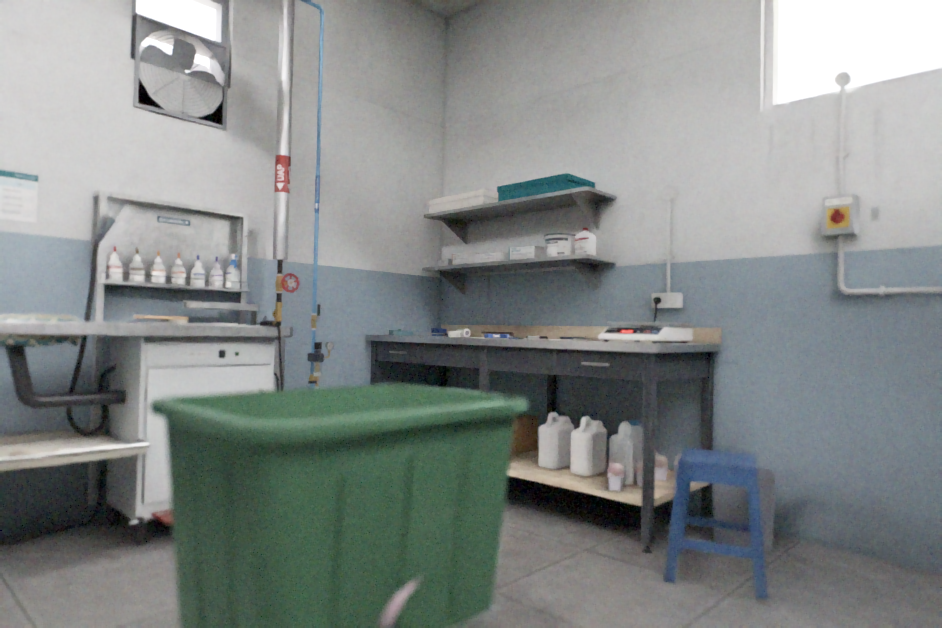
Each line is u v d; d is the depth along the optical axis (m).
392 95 4.139
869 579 2.355
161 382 2.589
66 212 2.784
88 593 2.087
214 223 3.250
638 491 2.738
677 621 1.975
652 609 2.058
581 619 1.975
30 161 2.686
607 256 3.511
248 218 3.302
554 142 3.794
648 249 3.336
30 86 2.686
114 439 2.693
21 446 2.499
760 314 2.924
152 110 3.035
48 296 2.734
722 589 2.232
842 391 2.678
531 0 3.955
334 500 1.223
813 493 2.745
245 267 3.290
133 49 3.002
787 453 2.824
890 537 2.543
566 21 3.758
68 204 2.789
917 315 2.502
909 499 2.502
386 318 4.104
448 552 1.470
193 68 3.173
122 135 2.949
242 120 3.381
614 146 3.501
